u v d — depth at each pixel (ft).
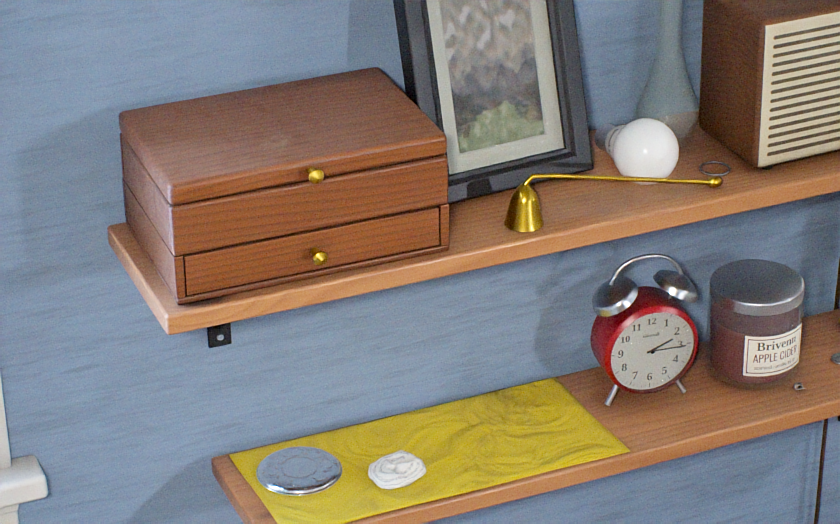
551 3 6.550
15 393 6.624
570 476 6.863
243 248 6.031
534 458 6.898
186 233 5.945
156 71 6.360
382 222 6.162
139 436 6.861
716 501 7.932
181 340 6.774
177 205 5.912
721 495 7.929
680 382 7.204
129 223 6.411
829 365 7.371
